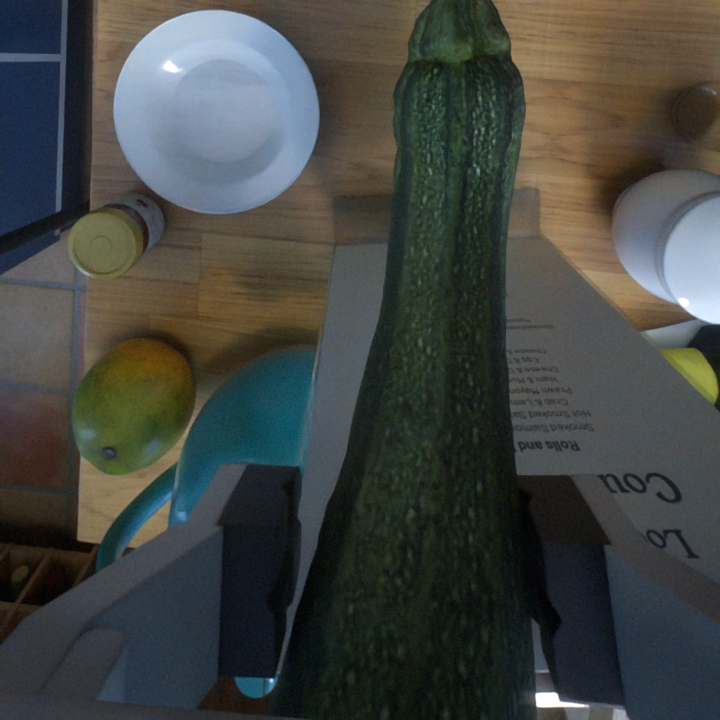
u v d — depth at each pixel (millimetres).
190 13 283
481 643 53
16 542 1174
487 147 91
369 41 300
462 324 76
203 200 295
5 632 926
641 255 255
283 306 318
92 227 270
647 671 51
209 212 294
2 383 1139
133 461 265
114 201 293
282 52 286
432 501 60
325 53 302
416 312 78
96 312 323
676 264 236
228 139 305
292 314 318
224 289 318
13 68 833
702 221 233
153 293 320
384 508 61
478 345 74
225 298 319
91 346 325
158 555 57
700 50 294
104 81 308
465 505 60
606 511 63
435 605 54
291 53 285
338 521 65
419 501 61
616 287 309
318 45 301
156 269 318
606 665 55
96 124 311
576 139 301
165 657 53
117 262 271
